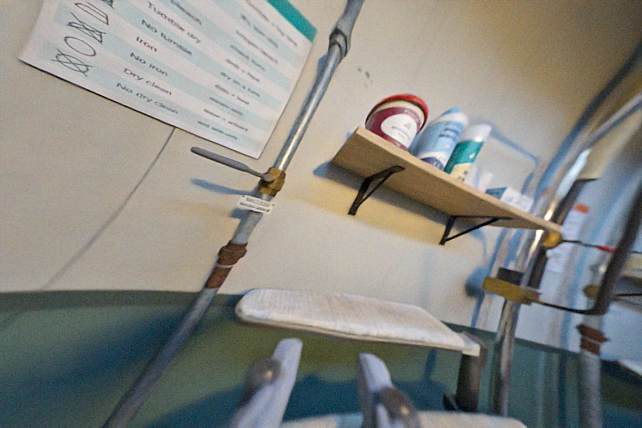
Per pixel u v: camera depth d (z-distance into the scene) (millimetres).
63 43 254
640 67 711
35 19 254
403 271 474
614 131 562
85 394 287
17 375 268
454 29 461
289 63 334
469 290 569
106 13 265
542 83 588
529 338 668
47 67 251
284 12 329
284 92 333
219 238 316
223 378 340
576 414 731
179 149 290
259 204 266
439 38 450
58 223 259
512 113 566
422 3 425
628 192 806
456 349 326
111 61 264
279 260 356
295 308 256
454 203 405
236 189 320
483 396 592
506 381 471
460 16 462
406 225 467
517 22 523
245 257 333
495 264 605
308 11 347
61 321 270
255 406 52
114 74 265
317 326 246
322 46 358
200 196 302
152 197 283
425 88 452
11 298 255
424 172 289
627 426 814
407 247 474
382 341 282
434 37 445
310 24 344
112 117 267
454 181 305
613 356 814
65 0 257
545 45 568
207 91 295
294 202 358
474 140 375
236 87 307
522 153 603
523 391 652
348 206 402
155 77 276
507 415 466
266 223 342
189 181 296
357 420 274
